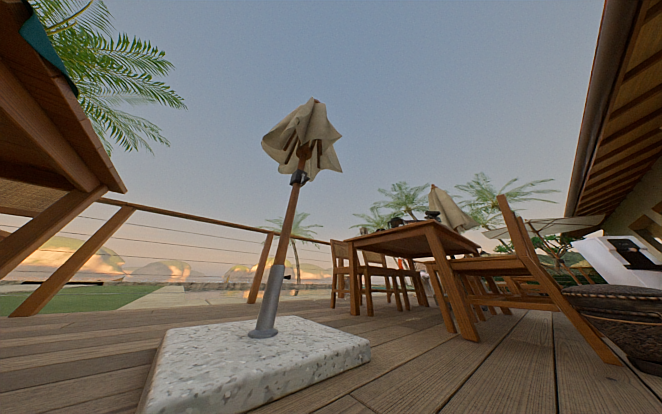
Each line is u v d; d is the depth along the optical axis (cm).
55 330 69.9
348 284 274.5
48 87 31.6
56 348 52.7
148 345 56.5
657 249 433.4
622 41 120.4
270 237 205.6
